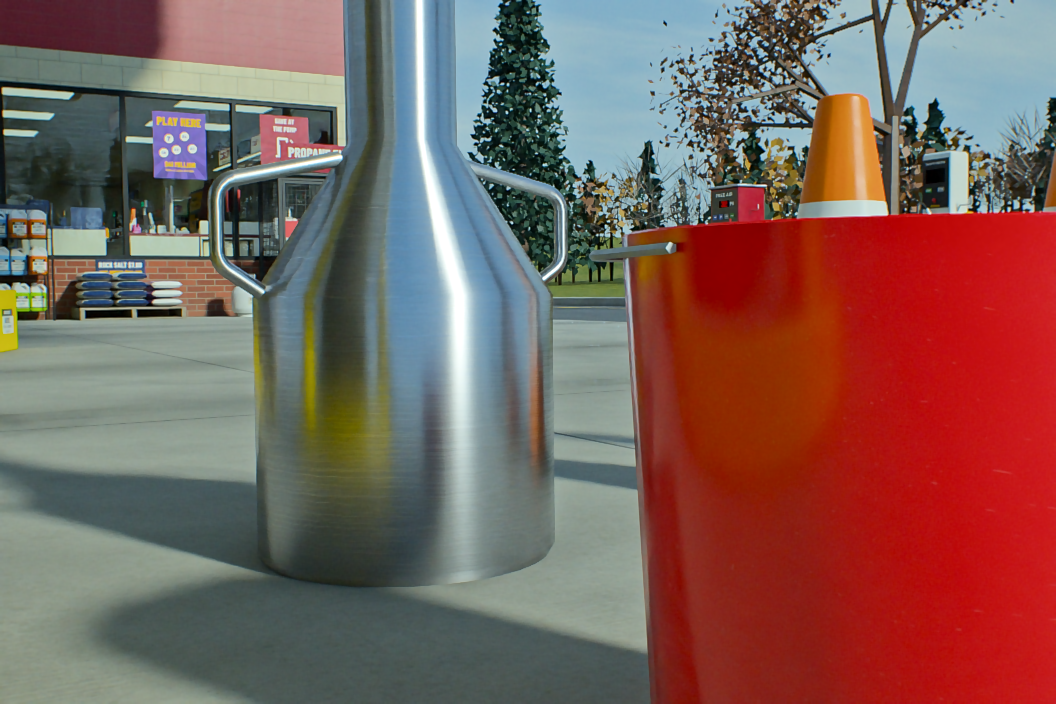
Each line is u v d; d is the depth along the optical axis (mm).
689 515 461
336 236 943
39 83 11224
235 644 775
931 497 402
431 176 971
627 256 491
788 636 429
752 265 423
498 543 947
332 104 12777
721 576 449
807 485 419
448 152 1000
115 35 11563
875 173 1222
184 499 1326
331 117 12849
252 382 3065
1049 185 1356
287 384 939
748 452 433
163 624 824
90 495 1360
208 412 2300
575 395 2583
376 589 915
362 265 921
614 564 989
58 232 11603
